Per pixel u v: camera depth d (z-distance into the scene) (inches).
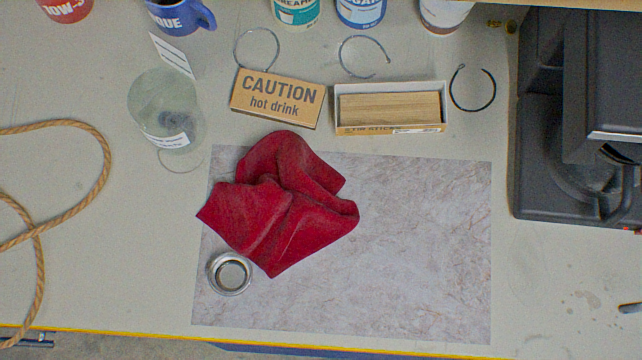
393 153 41.55
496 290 39.33
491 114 42.23
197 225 40.35
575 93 30.63
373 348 38.49
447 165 41.28
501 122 42.09
